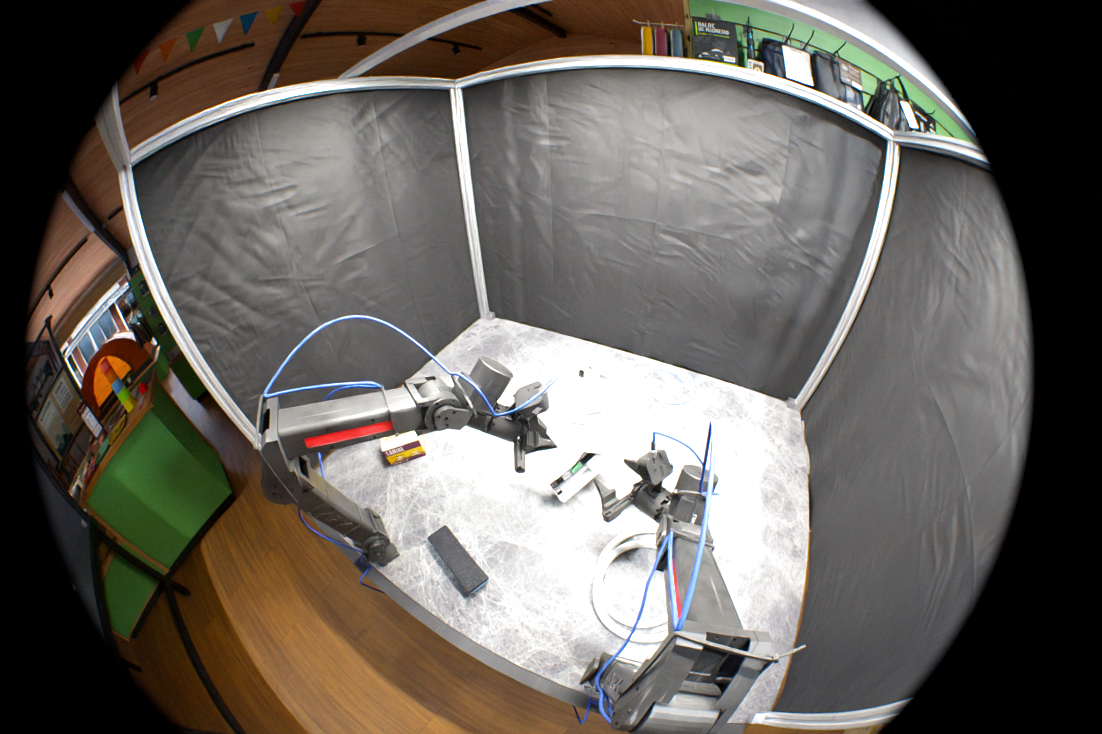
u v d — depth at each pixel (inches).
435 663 31.95
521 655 15.83
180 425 40.90
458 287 43.20
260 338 20.27
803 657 9.44
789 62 13.45
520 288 44.04
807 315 24.87
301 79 67.79
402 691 27.21
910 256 10.22
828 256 20.03
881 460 12.39
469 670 31.44
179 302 12.36
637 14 56.87
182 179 8.86
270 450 10.21
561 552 22.14
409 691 27.41
